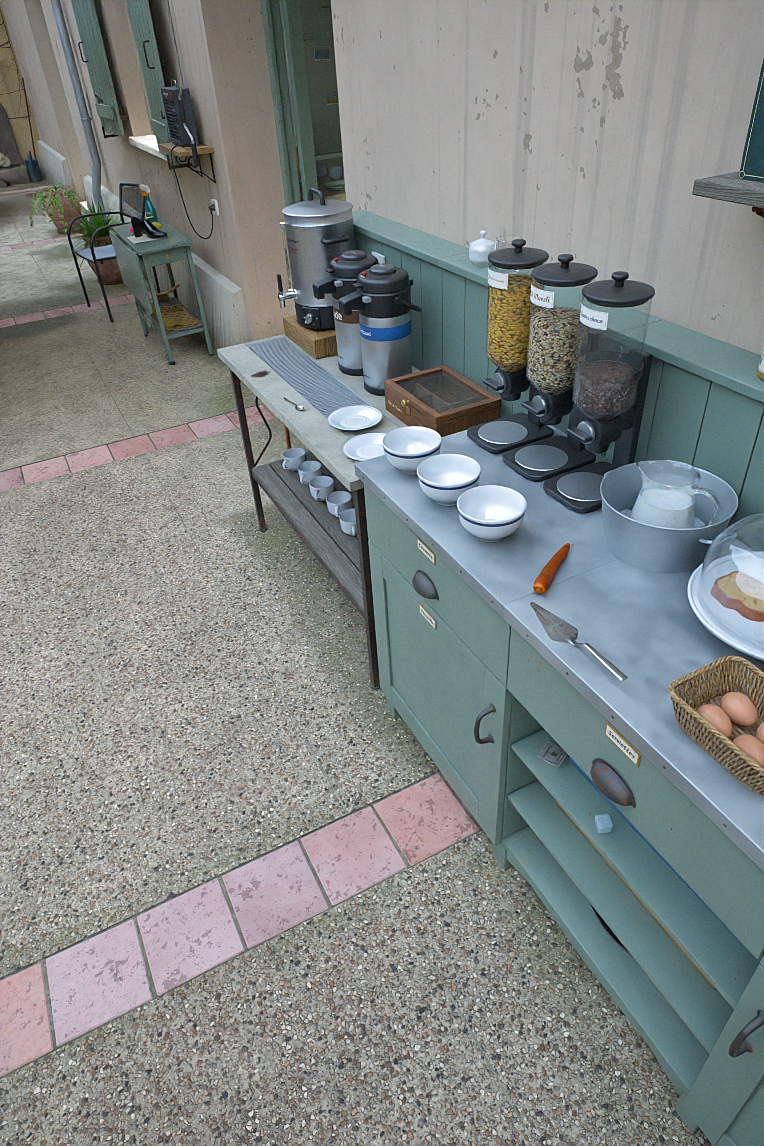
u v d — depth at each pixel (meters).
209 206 4.302
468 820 2.002
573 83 1.640
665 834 1.142
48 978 1.736
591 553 1.462
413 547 1.674
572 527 1.537
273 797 2.099
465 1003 1.636
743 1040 1.064
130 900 1.877
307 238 2.418
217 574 2.963
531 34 1.704
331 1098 1.508
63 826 2.065
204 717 2.357
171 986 1.703
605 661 1.186
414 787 2.097
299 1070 1.552
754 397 1.331
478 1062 1.543
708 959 1.221
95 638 2.696
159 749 2.264
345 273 2.252
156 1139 1.471
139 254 4.357
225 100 3.760
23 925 1.842
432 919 1.791
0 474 3.758
